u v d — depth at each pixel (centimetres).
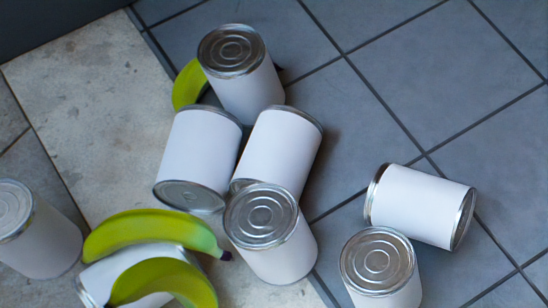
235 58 85.2
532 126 94.5
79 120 93.5
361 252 74.6
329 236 87.1
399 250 74.8
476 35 101.0
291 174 83.4
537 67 98.7
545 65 98.9
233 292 83.5
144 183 89.6
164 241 75.8
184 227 75.5
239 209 76.3
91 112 94.1
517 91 96.9
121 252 77.4
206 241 77.0
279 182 82.1
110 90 95.6
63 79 96.3
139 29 100.4
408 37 100.6
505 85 97.3
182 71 93.7
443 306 83.4
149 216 74.3
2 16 92.3
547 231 87.8
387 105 95.5
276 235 75.1
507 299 83.9
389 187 81.2
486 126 94.4
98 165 90.6
